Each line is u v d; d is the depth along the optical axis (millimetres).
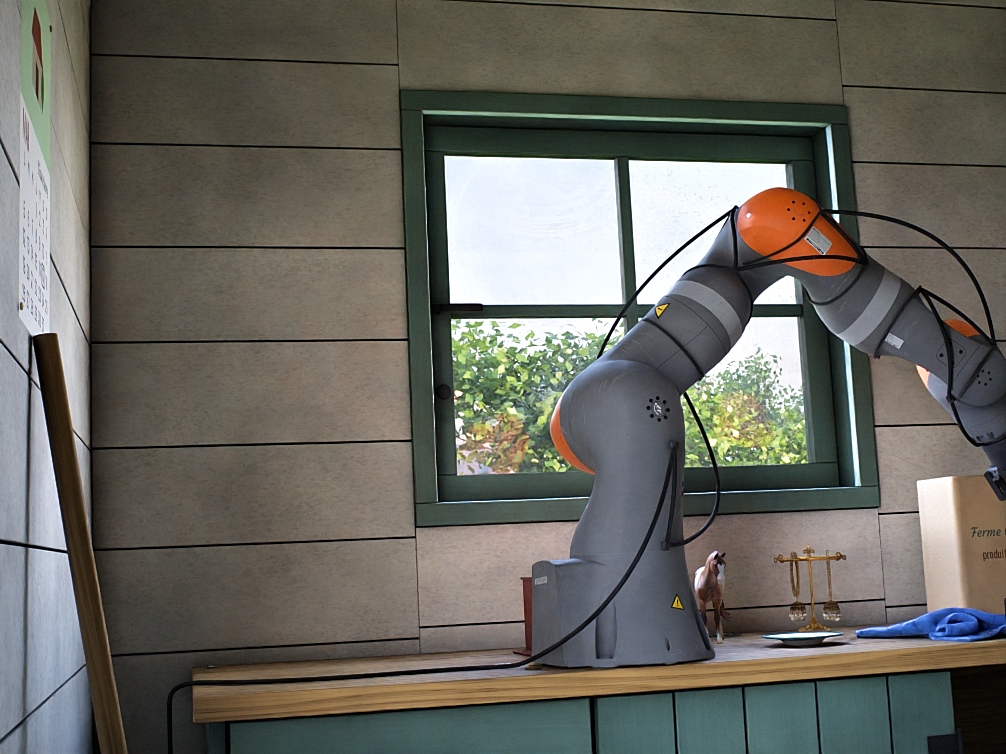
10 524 1228
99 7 2398
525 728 1846
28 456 1378
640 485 1937
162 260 2360
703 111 2624
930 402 2661
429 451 2407
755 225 2131
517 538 2433
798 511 2565
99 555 2266
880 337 2182
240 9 2457
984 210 2751
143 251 2355
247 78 2440
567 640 1868
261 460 2351
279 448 2361
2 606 1166
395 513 2391
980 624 2153
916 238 2705
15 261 1295
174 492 2310
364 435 2397
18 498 1290
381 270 2446
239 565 2316
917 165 2730
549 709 1858
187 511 2310
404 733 1809
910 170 2724
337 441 2386
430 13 2538
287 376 2381
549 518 2439
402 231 2466
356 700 1777
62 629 1715
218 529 2317
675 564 1962
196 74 2420
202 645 2283
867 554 2584
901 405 2645
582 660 1904
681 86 2635
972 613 2128
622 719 1879
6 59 1233
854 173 2694
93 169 2355
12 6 1279
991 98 2793
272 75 2452
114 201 2356
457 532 2410
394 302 2444
